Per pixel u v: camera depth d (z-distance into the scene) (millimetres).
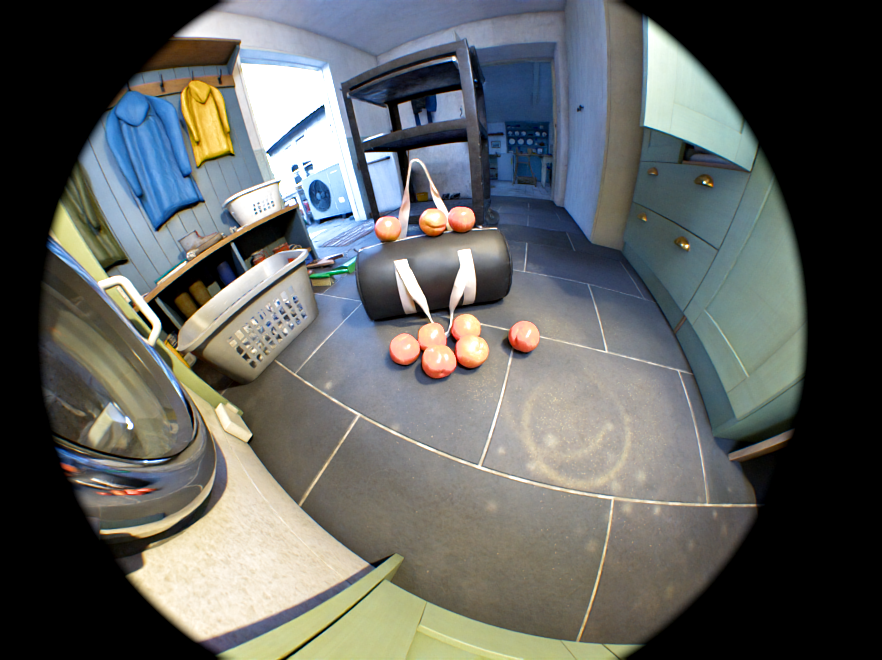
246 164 860
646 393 331
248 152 827
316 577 117
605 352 455
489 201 1190
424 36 893
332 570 145
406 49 1062
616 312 551
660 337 427
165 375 187
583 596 105
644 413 300
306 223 3456
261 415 473
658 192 429
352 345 637
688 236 312
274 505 223
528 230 1218
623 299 592
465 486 312
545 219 1421
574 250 942
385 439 405
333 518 281
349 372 557
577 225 1287
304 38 543
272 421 457
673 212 366
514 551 205
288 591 76
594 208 876
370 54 1107
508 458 335
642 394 333
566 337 521
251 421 459
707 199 193
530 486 285
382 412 454
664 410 281
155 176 356
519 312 631
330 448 397
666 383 323
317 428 437
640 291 610
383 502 306
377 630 56
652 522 141
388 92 627
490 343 558
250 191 794
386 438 406
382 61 1224
